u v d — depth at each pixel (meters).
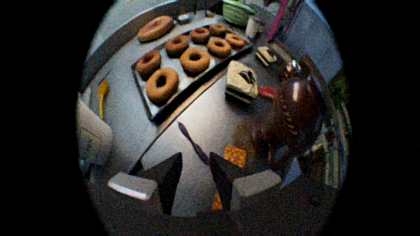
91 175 0.076
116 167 0.116
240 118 0.200
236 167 0.064
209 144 0.171
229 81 0.179
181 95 0.199
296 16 1.564
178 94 0.175
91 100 0.141
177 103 0.191
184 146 0.163
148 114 0.152
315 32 1.302
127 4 0.316
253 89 0.181
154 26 0.309
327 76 1.661
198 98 0.202
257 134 0.174
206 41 0.284
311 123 0.065
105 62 0.220
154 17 0.334
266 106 0.227
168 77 0.181
